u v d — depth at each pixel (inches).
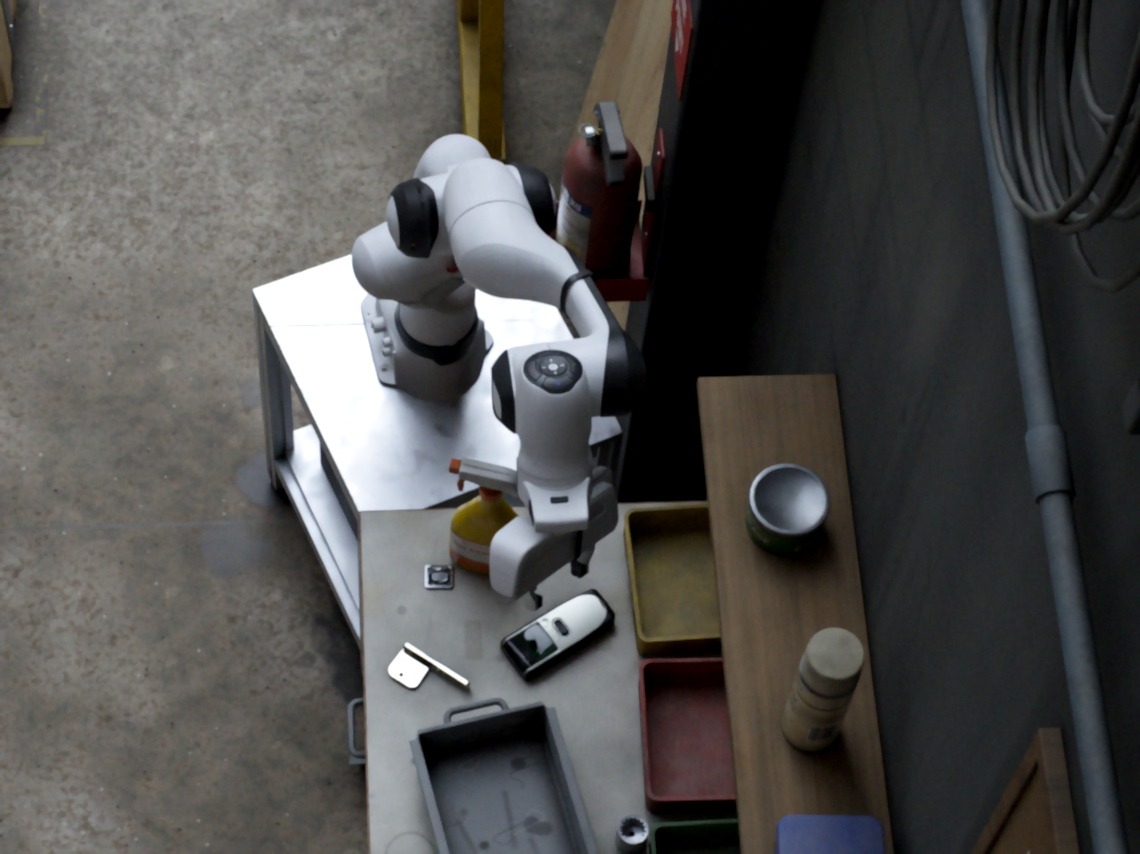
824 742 122.81
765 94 141.94
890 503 120.78
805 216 140.85
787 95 142.14
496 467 145.11
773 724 124.26
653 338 163.57
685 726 150.07
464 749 148.67
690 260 155.98
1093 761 83.31
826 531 129.01
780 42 138.00
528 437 126.28
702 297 159.70
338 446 163.22
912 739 117.40
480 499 147.90
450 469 145.09
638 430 173.78
